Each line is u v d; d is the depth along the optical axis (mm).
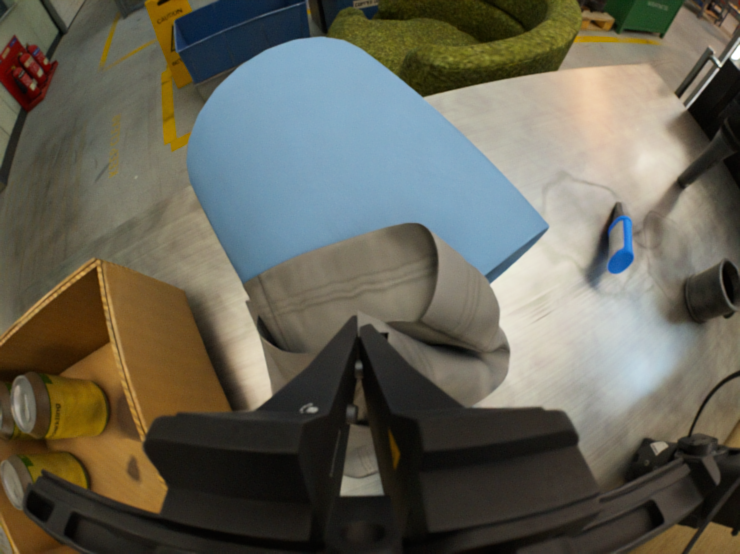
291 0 1343
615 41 1826
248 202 176
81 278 208
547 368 307
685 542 169
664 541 198
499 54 691
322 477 64
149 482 267
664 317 318
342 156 159
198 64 1212
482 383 181
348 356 94
